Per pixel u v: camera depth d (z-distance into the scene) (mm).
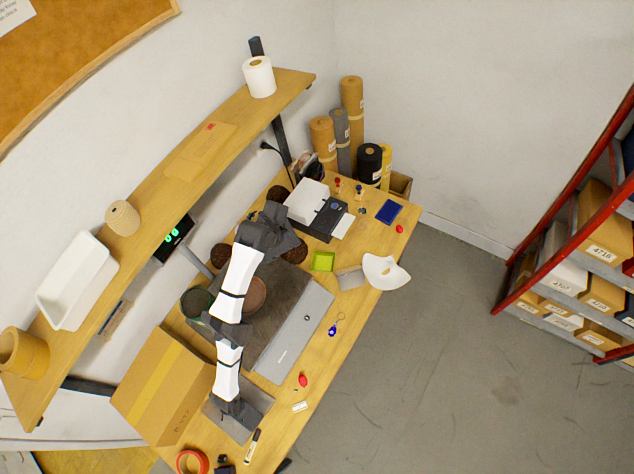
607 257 955
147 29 594
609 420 1248
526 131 1179
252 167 1265
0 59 350
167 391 826
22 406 459
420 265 2027
